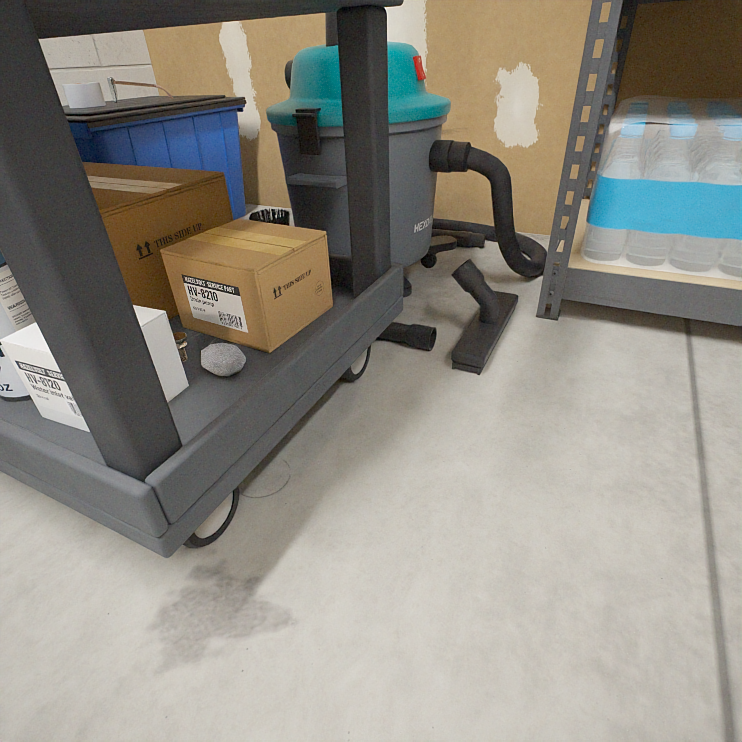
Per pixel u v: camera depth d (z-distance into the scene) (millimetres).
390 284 587
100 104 1123
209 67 1402
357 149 508
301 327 565
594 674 365
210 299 527
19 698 368
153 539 329
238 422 374
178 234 586
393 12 1112
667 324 808
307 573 447
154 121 1097
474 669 372
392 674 371
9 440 359
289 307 534
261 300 490
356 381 706
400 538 474
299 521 497
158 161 1145
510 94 1091
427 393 674
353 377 686
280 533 485
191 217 598
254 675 374
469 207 1268
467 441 588
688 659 371
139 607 425
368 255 571
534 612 407
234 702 359
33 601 434
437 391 677
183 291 546
